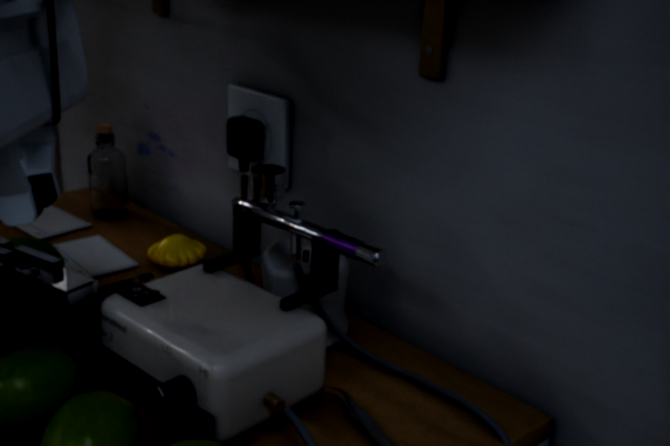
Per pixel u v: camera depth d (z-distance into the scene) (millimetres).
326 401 634
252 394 567
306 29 740
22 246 661
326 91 739
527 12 580
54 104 496
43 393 565
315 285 627
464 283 672
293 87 769
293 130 782
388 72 682
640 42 529
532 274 623
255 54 798
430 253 692
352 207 747
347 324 725
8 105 436
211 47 845
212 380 546
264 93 791
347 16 702
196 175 915
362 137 719
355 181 737
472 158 640
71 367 585
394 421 613
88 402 523
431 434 601
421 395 646
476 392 653
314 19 730
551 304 617
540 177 600
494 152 624
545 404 641
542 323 627
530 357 642
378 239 732
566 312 610
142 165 991
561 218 595
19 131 446
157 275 824
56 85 500
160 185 973
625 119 546
